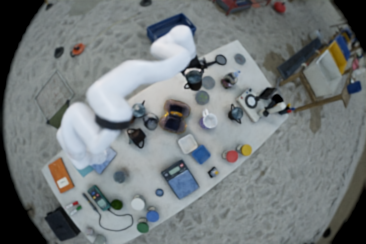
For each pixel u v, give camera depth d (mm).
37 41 1503
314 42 2280
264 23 2267
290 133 2045
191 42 541
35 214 1203
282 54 2230
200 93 1071
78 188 834
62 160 833
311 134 2142
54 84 1529
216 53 1138
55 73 1545
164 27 1860
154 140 977
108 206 834
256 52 2113
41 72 1495
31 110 1412
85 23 1699
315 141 2148
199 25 1997
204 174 1005
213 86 1095
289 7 2589
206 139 1037
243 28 2142
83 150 488
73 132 429
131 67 424
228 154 948
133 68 426
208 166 1017
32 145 1364
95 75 1656
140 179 928
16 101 1348
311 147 2112
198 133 1033
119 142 934
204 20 2027
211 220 1684
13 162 1227
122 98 411
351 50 1794
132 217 880
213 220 1688
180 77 1060
